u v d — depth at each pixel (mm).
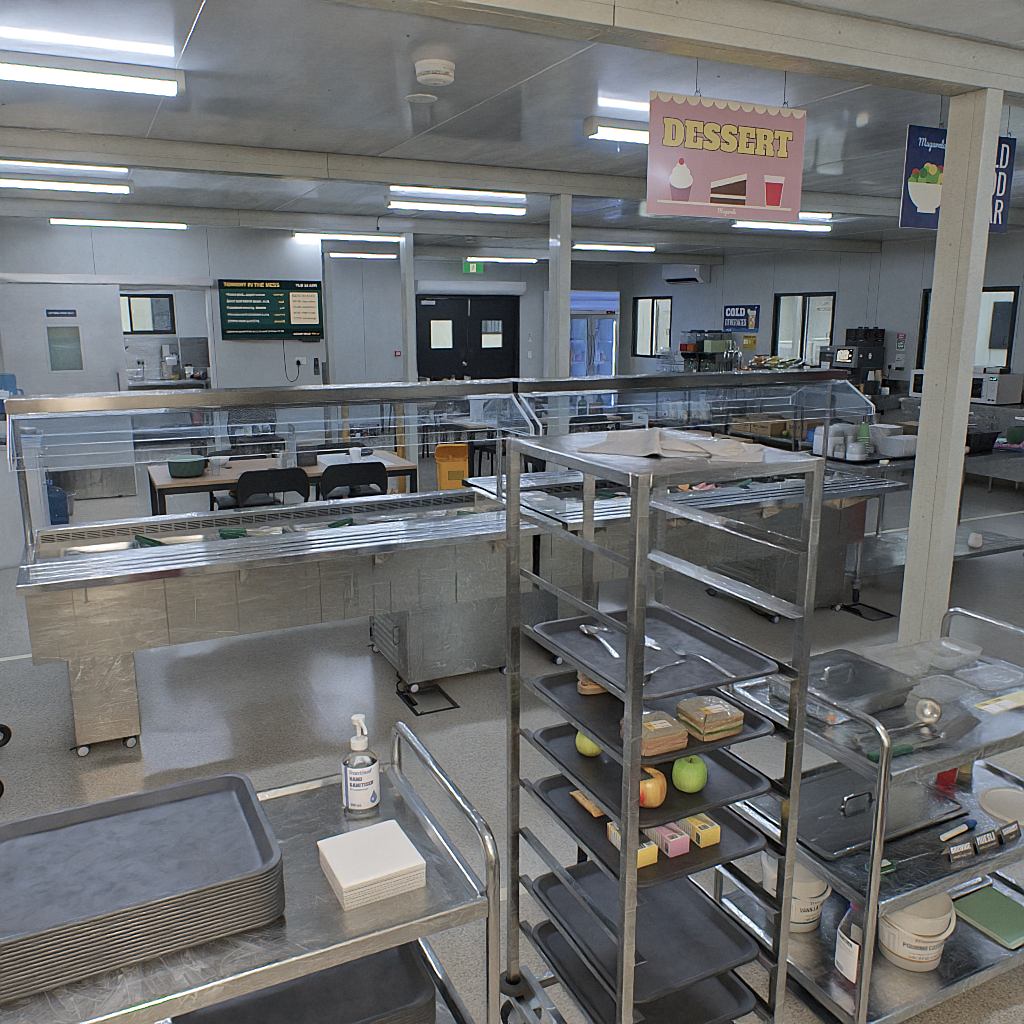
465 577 4321
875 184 6156
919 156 3609
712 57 2656
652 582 2189
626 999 1714
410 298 8383
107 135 4467
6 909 1363
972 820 2315
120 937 1338
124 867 1466
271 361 9562
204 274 9105
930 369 3311
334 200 7008
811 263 11900
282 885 1469
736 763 1924
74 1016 1276
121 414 3707
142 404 3760
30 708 4192
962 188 3124
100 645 3641
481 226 8554
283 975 1370
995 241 9525
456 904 1500
